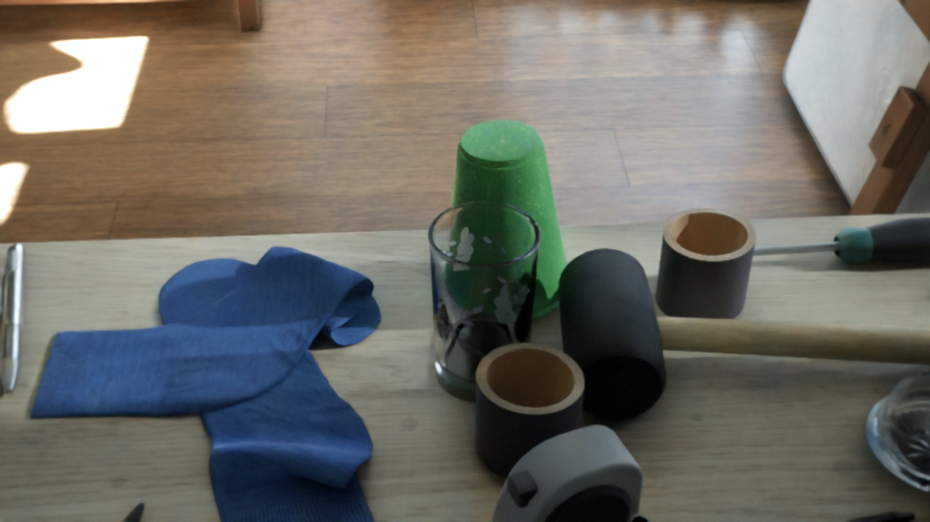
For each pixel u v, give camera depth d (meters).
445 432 0.691
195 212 2.141
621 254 0.736
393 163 2.266
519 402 0.695
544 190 0.735
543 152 0.729
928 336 0.720
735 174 2.245
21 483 0.660
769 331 0.716
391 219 2.128
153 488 0.657
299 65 2.554
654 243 0.831
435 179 2.226
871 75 2.061
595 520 0.588
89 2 2.617
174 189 2.196
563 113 2.410
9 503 0.649
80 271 0.804
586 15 2.742
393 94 2.463
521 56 2.591
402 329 0.760
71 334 0.751
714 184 2.219
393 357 0.740
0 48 2.604
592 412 0.692
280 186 2.205
